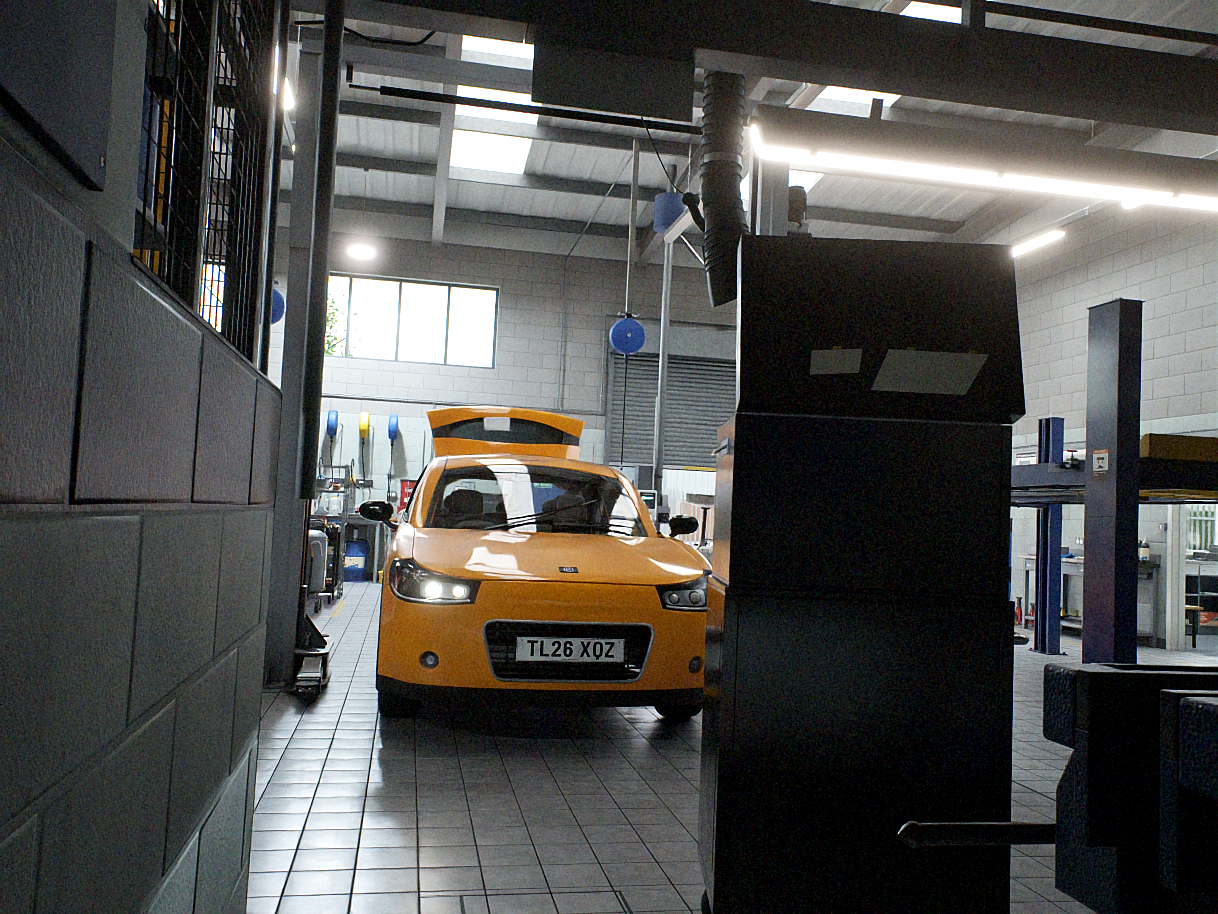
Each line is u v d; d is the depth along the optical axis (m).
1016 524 13.368
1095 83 2.460
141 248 1.152
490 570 4.857
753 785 2.399
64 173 0.740
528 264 15.554
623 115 12.168
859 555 2.440
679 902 2.982
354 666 6.984
